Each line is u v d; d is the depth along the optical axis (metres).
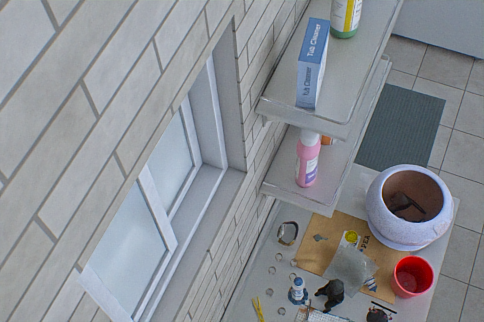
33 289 0.587
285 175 1.481
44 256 0.586
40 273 0.590
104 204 0.674
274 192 1.458
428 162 2.816
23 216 0.527
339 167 1.487
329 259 1.685
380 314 1.554
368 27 1.255
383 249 1.695
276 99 1.169
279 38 1.162
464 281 2.523
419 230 1.550
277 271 1.677
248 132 1.181
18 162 0.494
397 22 3.107
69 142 0.559
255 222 1.570
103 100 0.592
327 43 1.123
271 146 1.436
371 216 1.613
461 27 2.963
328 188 1.459
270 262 1.691
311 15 1.277
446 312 2.459
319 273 1.666
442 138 2.880
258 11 0.976
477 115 2.940
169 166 1.125
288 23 1.190
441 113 2.949
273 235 1.732
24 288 0.571
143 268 1.071
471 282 2.519
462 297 2.489
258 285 1.659
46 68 0.487
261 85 1.153
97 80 0.569
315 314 1.610
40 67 0.479
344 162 1.494
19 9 0.432
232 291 1.591
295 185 1.466
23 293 0.572
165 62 0.701
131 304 1.075
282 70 1.205
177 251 1.185
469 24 2.927
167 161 1.106
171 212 1.197
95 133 0.600
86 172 0.609
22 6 0.434
